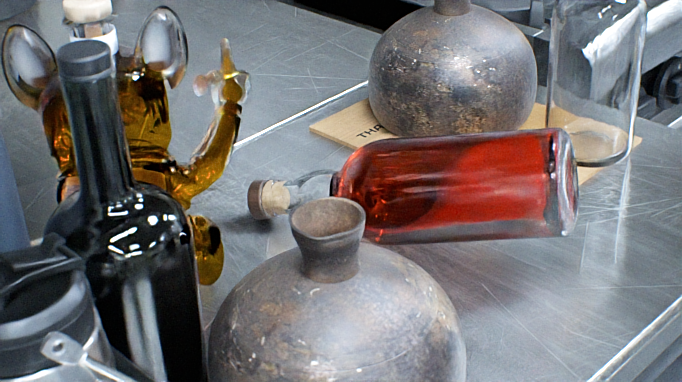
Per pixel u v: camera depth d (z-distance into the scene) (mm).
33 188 907
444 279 763
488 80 897
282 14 1248
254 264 790
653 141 932
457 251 794
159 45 690
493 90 900
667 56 1177
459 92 895
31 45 672
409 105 913
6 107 1054
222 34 1200
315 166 919
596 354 683
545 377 665
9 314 464
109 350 512
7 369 463
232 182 900
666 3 1167
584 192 861
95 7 653
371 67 952
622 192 858
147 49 692
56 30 1235
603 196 854
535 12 1114
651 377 1583
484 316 723
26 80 682
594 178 880
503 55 907
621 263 771
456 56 897
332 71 1095
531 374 668
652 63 1155
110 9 665
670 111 1353
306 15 1241
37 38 674
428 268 776
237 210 860
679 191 856
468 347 695
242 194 882
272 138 969
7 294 472
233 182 900
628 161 902
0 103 1063
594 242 796
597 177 881
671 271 759
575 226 817
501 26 928
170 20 688
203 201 875
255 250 807
